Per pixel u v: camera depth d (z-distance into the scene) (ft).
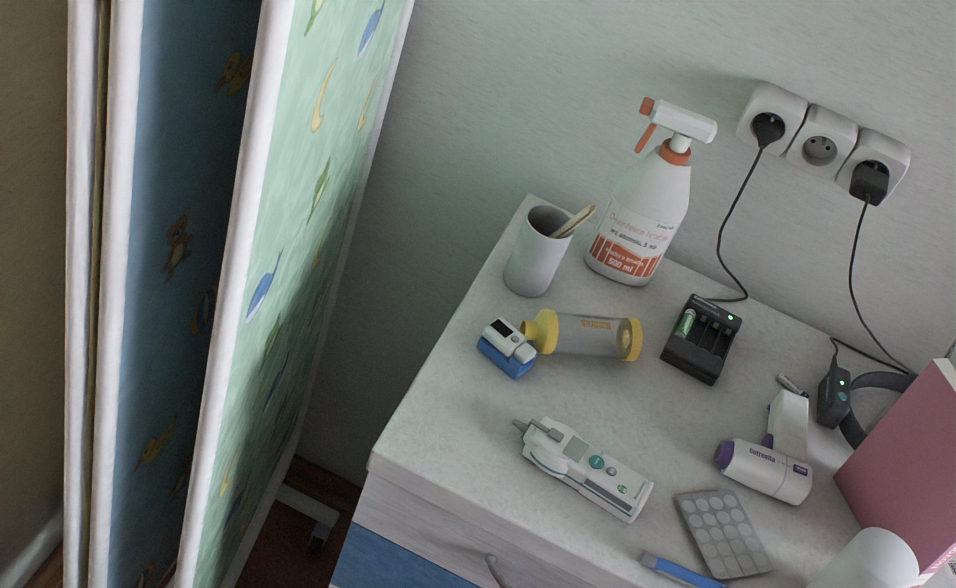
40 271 4.277
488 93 4.633
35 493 5.272
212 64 3.046
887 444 3.744
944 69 3.867
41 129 3.803
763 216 4.499
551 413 3.863
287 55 2.578
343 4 3.022
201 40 2.906
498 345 3.894
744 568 3.590
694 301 4.357
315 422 6.471
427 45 4.601
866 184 3.945
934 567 3.593
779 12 3.962
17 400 4.612
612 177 4.657
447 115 4.780
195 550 3.876
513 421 3.707
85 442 3.697
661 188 4.129
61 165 4.051
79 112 2.676
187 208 3.365
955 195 4.136
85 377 3.430
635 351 4.045
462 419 3.734
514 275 4.204
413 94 4.779
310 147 3.331
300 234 3.759
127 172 2.785
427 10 4.499
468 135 4.803
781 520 3.804
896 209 4.260
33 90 3.642
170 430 4.271
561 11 4.279
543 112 4.589
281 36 2.367
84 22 2.499
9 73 3.467
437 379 3.830
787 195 4.399
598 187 4.715
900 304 4.511
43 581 5.835
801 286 4.636
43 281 4.340
